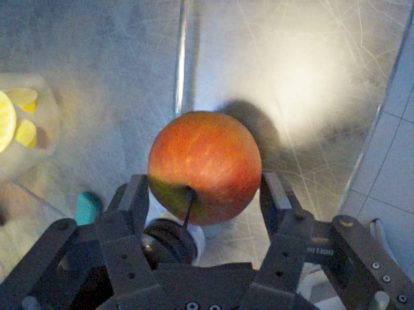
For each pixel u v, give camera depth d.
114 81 0.206
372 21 0.129
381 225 0.947
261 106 0.169
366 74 0.140
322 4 0.137
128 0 0.181
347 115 0.151
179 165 0.130
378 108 0.143
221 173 0.128
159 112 0.199
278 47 0.154
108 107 0.216
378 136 0.892
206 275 0.088
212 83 0.177
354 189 0.981
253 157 0.140
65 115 0.240
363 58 0.138
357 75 0.142
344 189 0.164
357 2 0.129
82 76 0.218
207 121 0.138
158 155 0.136
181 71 0.171
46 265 0.086
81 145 0.242
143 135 0.211
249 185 0.138
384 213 0.958
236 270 0.090
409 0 0.118
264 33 0.155
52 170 0.273
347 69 0.143
